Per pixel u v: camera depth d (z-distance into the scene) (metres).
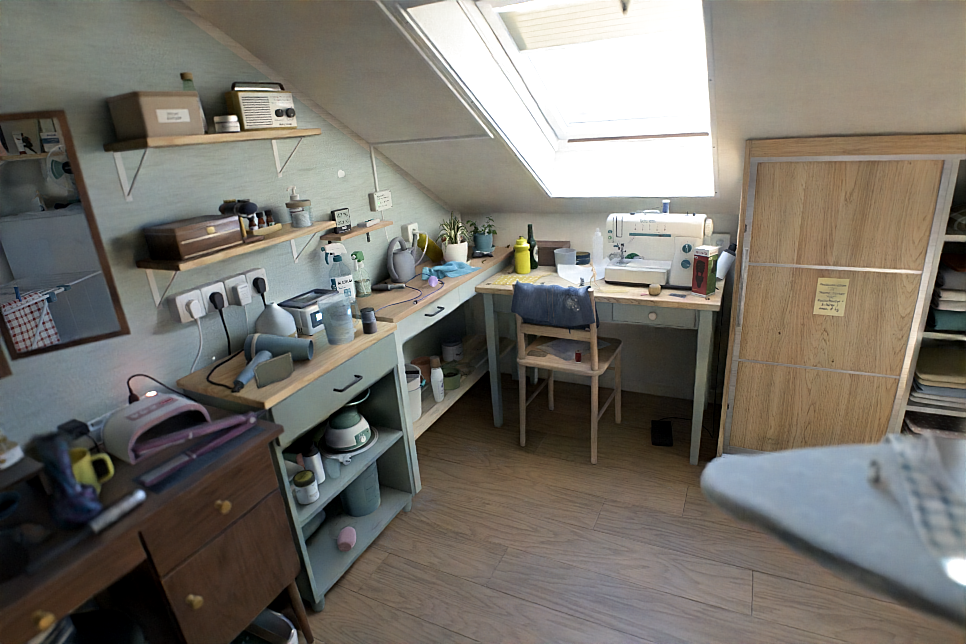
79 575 0.907
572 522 1.964
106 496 1.063
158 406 1.247
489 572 1.766
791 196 1.732
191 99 1.318
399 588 1.726
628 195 2.366
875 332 1.753
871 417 1.848
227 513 1.193
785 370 1.929
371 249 2.307
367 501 1.946
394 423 1.977
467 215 2.974
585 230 2.700
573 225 2.719
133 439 1.160
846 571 0.641
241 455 1.193
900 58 1.211
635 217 2.154
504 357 3.192
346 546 1.778
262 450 1.273
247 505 1.244
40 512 1.022
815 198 1.702
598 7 1.623
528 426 2.626
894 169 1.578
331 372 1.563
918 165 1.547
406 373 2.194
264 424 1.310
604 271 2.466
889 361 1.762
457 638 1.535
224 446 1.218
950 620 0.563
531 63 2.025
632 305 2.117
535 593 1.670
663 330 2.696
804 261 1.780
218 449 1.207
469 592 1.692
